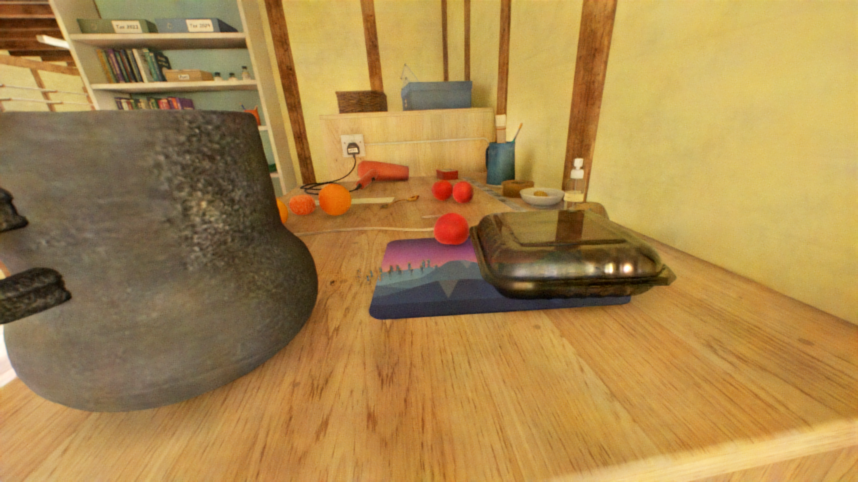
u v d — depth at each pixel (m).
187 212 0.206
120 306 0.197
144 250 0.196
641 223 0.571
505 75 1.110
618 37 0.582
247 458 0.207
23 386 0.278
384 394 0.252
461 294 0.388
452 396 0.247
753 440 0.204
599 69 0.630
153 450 0.215
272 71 2.054
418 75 2.200
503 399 0.242
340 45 2.062
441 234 0.526
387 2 2.013
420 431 0.220
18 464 0.210
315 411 0.239
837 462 0.269
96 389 0.195
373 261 0.501
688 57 0.454
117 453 0.215
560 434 0.213
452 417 0.229
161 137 0.188
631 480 0.194
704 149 0.444
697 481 0.243
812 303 0.343
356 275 0.426
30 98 4.421
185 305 0.210
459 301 0.373
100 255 0.188
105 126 0.171
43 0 2.608
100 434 0.229
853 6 0.293
